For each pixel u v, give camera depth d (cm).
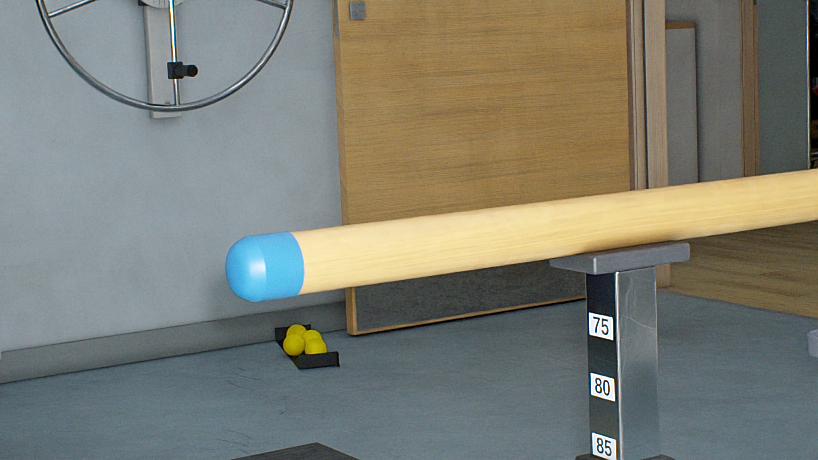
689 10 766.2
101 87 457.4
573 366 451.9
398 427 393.5
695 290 562.1
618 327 128.6
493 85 524.2
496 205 528.9
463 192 521.5
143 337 482.1
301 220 508.5
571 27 538.9
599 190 551.2
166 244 484.8
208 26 486.0
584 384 430.0
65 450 385.1
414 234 117.8
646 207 129.2
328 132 511.0
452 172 518.6
